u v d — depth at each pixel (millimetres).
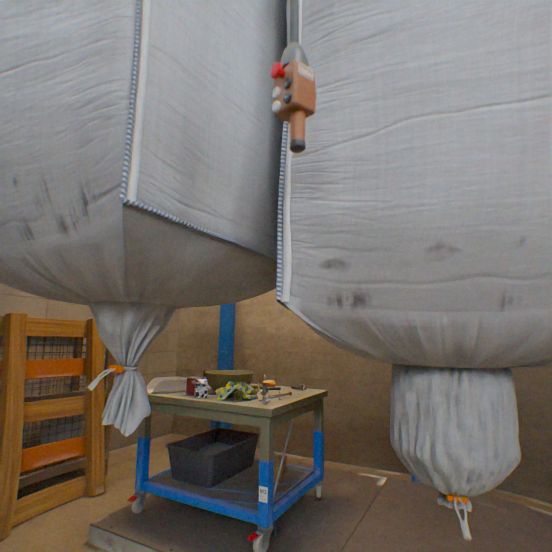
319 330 1016
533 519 1906
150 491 1824
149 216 857
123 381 1305
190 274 1112
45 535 1792
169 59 904
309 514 1861
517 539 1713
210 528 1701
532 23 824
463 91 839
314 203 940
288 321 3304
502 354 946
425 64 878
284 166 1010
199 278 1169
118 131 825
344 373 2999
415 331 945
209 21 1049
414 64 888
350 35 979
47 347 2683
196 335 3770
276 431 3202
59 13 939
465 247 828
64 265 1062
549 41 809
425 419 1087
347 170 915
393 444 1225
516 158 792
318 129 977
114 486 2350
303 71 749
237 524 1745
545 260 793
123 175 786
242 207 1131
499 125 806
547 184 773
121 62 843
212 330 3685
